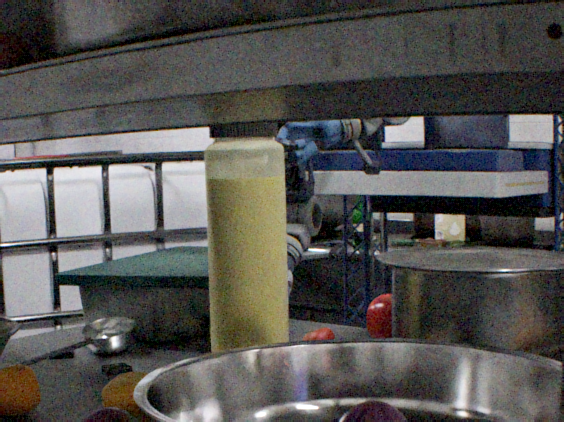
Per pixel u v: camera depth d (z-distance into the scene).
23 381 1.156
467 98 0.663
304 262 3.685
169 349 1.555
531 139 3.589
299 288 3.727
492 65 0.430
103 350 1.511
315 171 1.858
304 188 1.588
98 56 0.634
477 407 0.922
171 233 2.779
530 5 0.407
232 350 0.952
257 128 1.255
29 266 2.691
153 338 1.606
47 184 2.645
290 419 0.973
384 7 0.466
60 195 2.714
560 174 1.885
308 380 0.979
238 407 0.952
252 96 0.638
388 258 1.312
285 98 0.667
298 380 0.978
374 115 0.948
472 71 0.438
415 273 1.244
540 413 0.847
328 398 0.983
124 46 0.612
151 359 1.483
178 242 2.828
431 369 0.953
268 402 0.969
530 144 1.881
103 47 0.639
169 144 5.291
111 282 1.575
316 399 0.982
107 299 1.665
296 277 3.727
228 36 0.547
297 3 0.539
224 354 0.942
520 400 0.876
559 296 1.204
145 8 0.589
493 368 0.906
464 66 0.441
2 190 2.651
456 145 1.682
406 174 1.726
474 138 1.664
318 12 0.538
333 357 0.980
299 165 1.570
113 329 1.579
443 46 0.447
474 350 0.922
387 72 0.474
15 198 2.654
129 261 1.767
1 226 2.643
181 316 1.611
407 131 4.176
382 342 0.972
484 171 1.652
